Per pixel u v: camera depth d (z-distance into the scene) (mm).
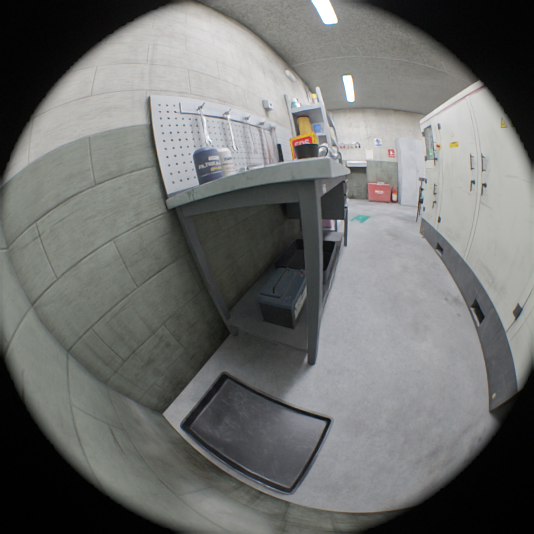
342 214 1130
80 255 261
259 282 1136
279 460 312
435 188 1079
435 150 814
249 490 167
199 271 708
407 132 2216
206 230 731
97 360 282
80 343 236
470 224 555
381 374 544
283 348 824
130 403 329
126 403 303
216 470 243
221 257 844
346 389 545
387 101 1719
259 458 326
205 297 772
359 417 408
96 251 313
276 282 740
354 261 1422
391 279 1093
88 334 273
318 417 455
